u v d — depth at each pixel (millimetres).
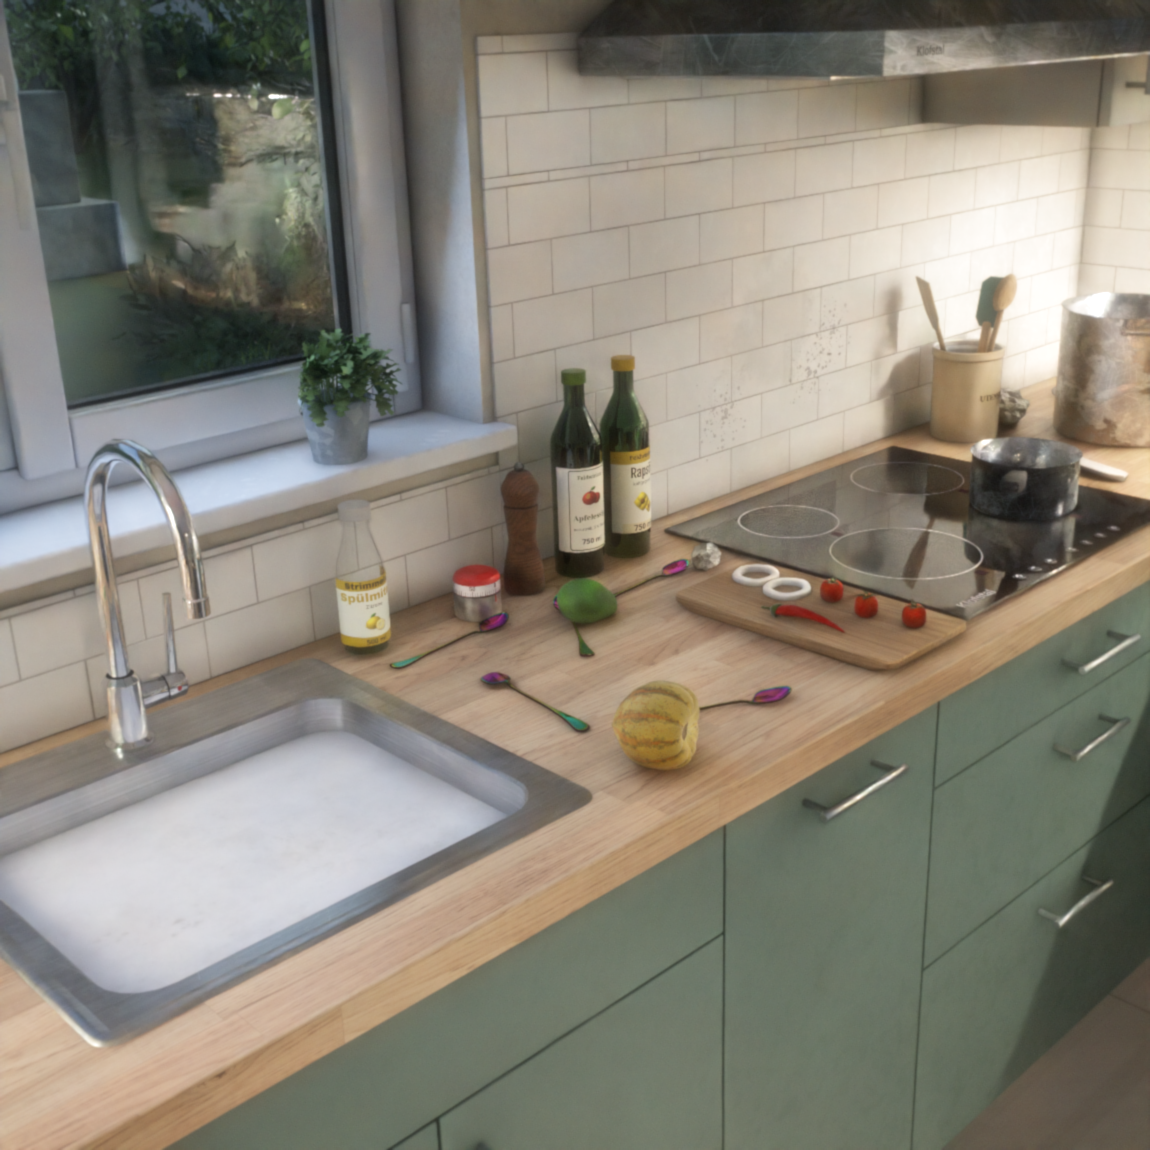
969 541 2104
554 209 1964
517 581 1971
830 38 1643
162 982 1271
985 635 1806
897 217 2510
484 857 1366
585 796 1459
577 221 1998
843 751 1608
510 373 1978
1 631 1561
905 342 2616
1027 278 2857
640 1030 1519
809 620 1823
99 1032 1139
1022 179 2760
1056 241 2900
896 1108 1974
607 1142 1525
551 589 1999
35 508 1689
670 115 2074
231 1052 1118
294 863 1444
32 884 1424
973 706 1858
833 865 1710
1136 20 1961
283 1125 1200
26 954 1241
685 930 1533
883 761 1734
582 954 1422
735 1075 1669
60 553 1552
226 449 1853
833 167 2357
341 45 1815
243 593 1763
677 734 1466
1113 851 2290
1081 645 2035
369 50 1835
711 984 1591
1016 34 1770
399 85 1905
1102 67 2252
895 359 2607
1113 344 2484
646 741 1469
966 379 2554
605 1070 1493
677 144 2097
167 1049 1124
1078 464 2185
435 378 2023
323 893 1393
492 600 1895
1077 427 2573
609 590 1989
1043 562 2016
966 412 2573
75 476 1720
